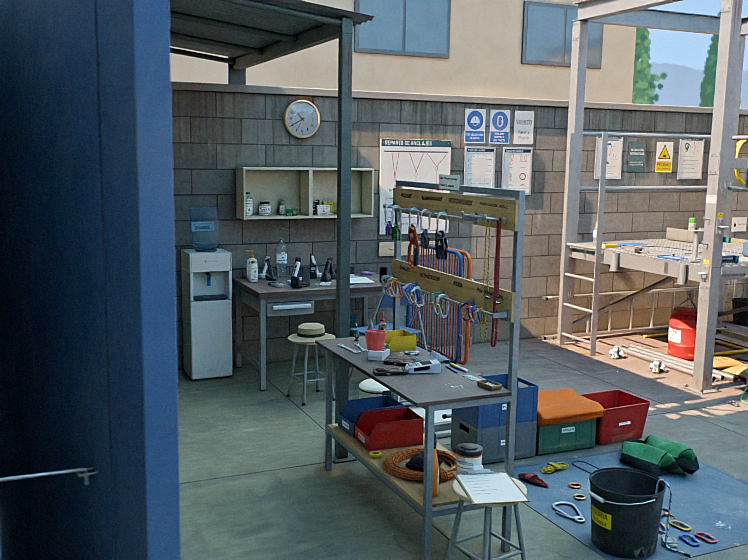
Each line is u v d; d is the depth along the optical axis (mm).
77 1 1009
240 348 6612
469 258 6229
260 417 5467
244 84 6486
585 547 3723
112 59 918
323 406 5725
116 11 894
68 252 1136
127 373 957
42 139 1214
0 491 1773
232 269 6670
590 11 7257
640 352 7341
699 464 4751
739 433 5305
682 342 7157
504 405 4678
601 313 7935
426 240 4029
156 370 918
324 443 4997
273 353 6918
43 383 1329
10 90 1377
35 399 1391
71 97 1064
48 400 1308
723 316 8969
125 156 905
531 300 7910
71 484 1218
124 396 973
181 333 6576
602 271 8208
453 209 3904
